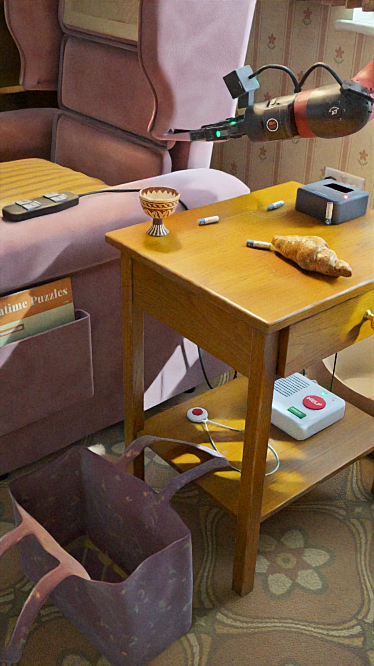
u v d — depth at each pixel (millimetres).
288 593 1410
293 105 1331
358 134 2087
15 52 2372
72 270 1381
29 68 1866
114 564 1459
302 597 1402
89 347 1438
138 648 1223
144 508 1329
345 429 1563
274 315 1079
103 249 1395
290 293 1141
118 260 1471
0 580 1418
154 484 1662
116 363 1566
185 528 1233
